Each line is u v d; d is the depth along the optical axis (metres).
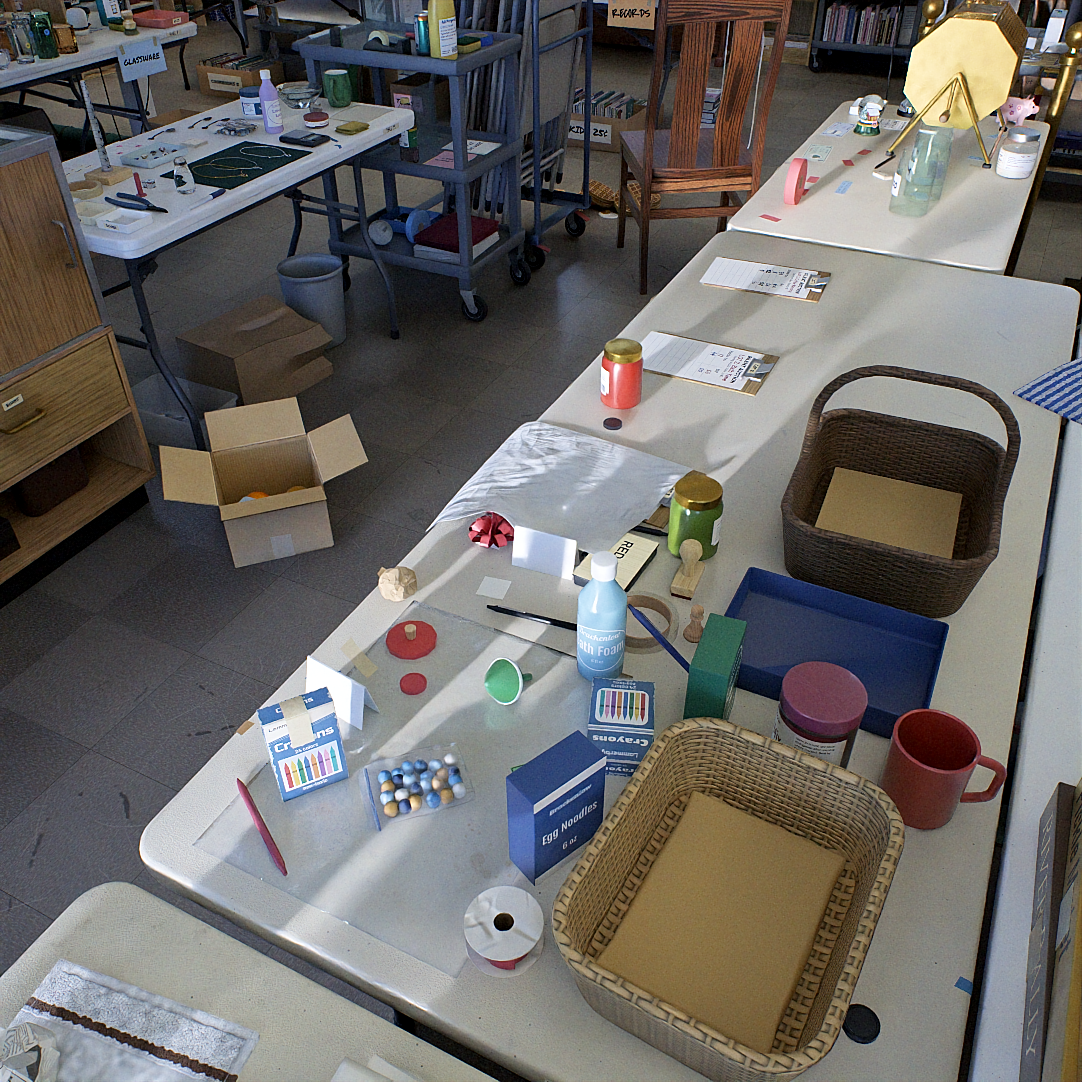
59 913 1.695
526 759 1.022
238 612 2.303
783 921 0.843
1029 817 0.960
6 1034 0.752
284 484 2.629
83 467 2.505
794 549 1.200
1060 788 0.915
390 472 2.762
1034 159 2.439
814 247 2.119
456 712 1.075
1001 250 2.097
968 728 0.931
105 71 6.568
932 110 2.549
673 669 1.123
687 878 0.877
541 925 0.842
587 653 1.080
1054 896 0.827
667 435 1.521
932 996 0.821
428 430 2.938
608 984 0.734
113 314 3.595
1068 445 1.491
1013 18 2.557
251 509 2.256
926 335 1.784
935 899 0.891
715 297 1.921
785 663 1.125
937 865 0.919
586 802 0.887
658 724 1.059
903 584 1.155
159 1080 0.769
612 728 1.022
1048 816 0.923
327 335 3.133
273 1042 0.796
